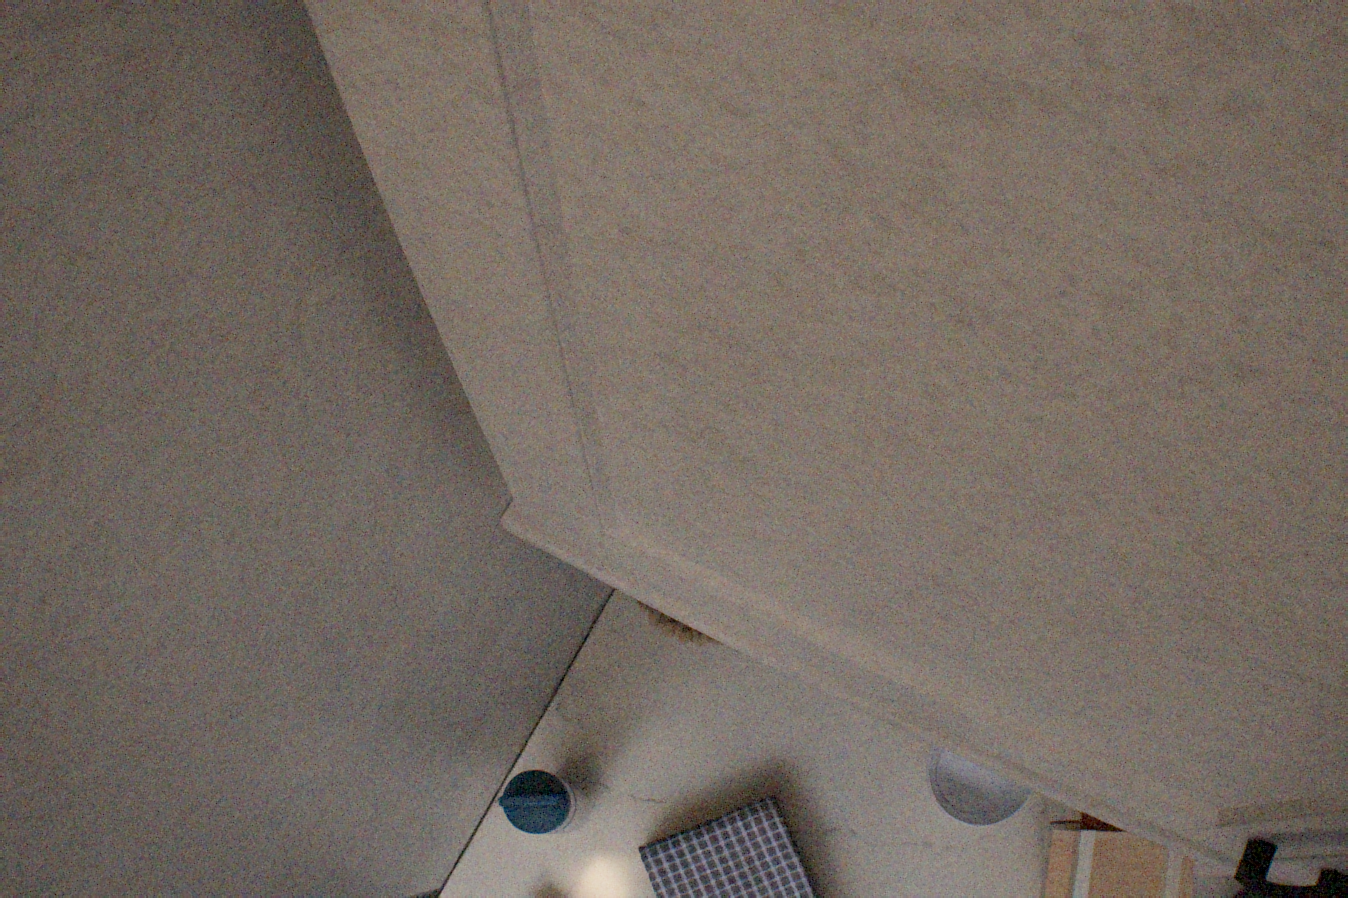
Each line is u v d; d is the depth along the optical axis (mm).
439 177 254
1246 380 175
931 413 254
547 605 817
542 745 995
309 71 253
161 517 280
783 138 190
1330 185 125
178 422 270
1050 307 192
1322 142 120
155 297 237
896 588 385
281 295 293
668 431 360
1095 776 460
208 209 241
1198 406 191
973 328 213
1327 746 303
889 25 150
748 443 333
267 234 272
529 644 820
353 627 460
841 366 257
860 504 330
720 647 1035
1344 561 205
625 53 189
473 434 499
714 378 302
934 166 175
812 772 983
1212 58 120
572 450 405
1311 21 104
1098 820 923
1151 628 297
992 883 930
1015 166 163
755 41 169
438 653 602
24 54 159
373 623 482
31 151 174
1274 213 137
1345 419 166
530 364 343
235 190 248
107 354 228
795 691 1016
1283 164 128
